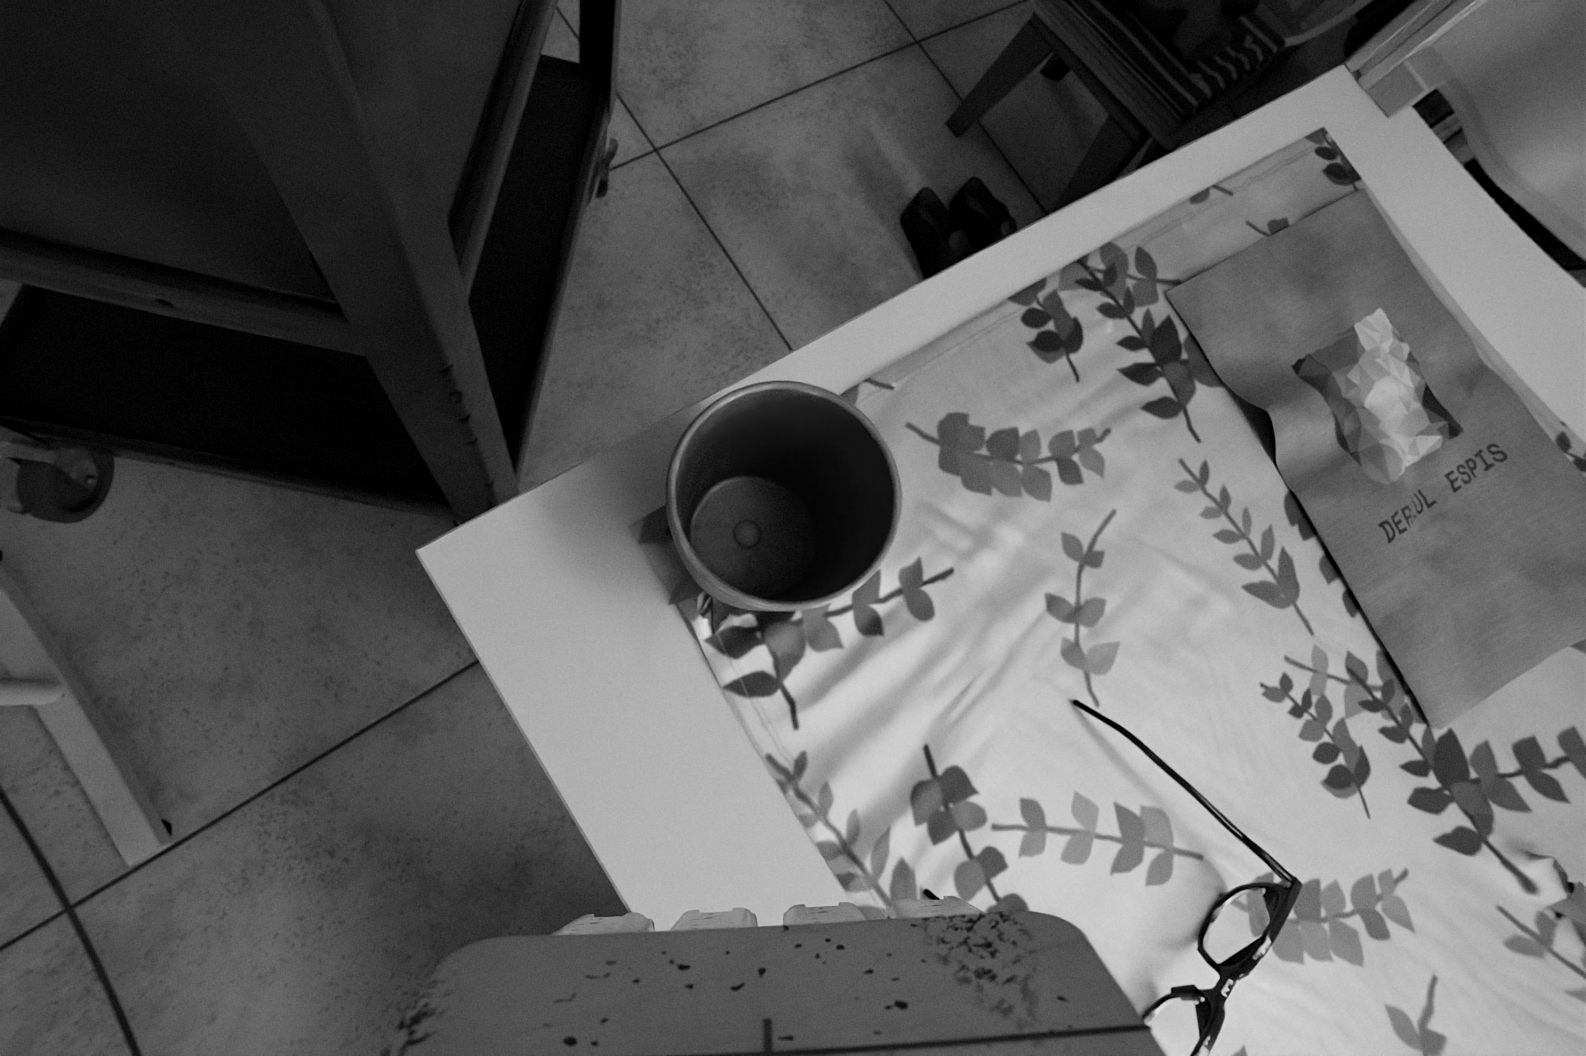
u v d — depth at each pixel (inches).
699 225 53.95
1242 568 20.95
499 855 42.52
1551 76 25.39
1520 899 20.24
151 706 40.69
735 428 16.17
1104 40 47.58
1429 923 19.62
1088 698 19.17
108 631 41.10
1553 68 25.37
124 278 20.02
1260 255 23.63
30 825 38.79
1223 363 22.33
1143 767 19.04
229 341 38.45
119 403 36.74
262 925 39.44
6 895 38.19
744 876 16.67
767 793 17.16
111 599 41.47
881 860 17.29
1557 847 20.83
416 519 45.72
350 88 12.67
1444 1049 18.91
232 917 39.27
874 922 4.20
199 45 12.15
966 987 3.62
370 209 15.59
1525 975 19.77
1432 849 20.15
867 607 18.57
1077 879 18.07
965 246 54.63
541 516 17.57
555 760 16.46
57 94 21.02
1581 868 20.79
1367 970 18.99
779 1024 3.44
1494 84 26.27
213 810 40.17
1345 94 26.38
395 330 20.49
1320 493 21.71
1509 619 22.08
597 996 3.67
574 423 48.94
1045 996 3.52
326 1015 39.11
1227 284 22.77
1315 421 21.96
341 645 43.35
